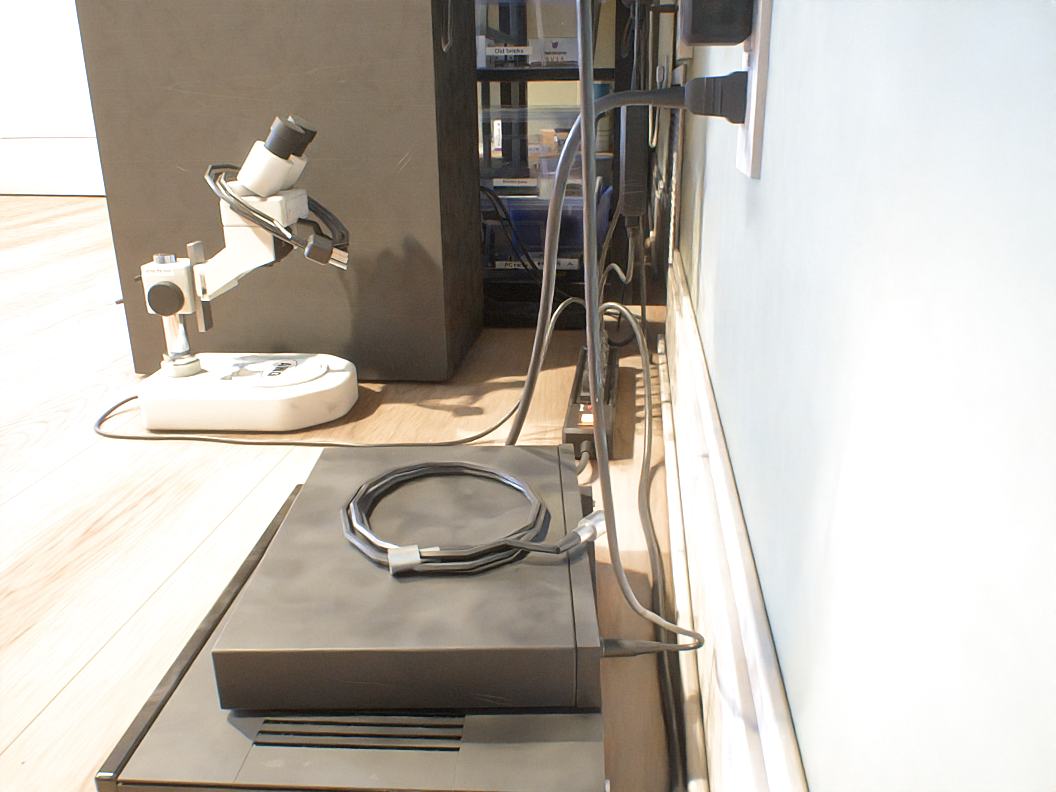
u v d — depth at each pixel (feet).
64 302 5.302
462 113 3.821
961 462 0.539
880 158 0.738
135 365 3.839
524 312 4.525
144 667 1.908
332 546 1.712
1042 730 0.421
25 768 1.617
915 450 0.627
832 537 0.874
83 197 10.836
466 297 4.044
